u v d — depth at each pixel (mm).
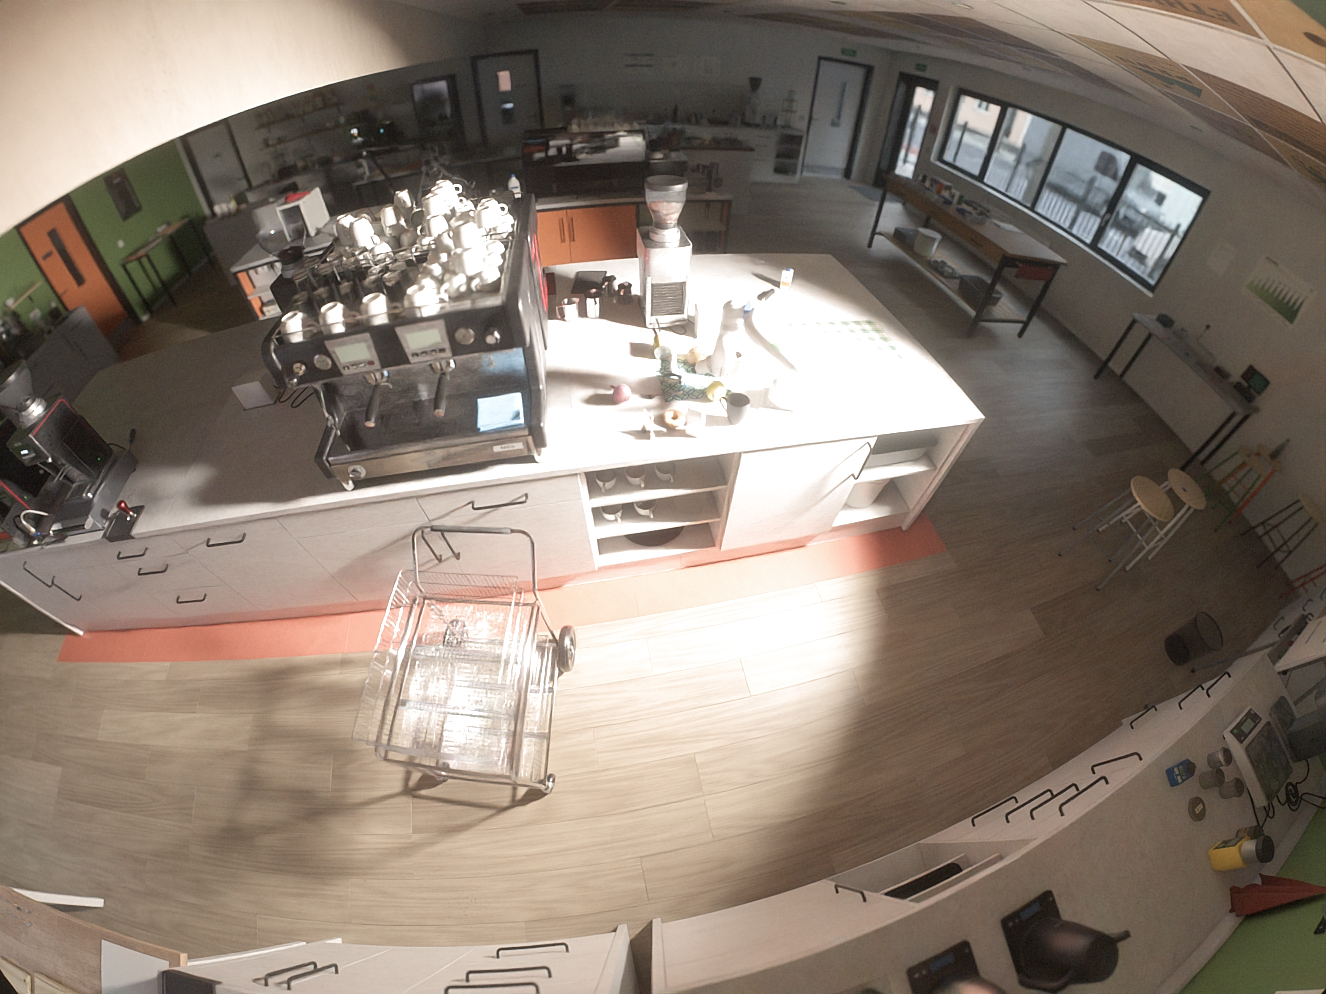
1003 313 3978
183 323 4160
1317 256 1655
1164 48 766
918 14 1989
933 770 1707
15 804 974
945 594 2277
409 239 1481
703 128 6178
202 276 5116
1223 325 2668
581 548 1984
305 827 1420
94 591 1472
